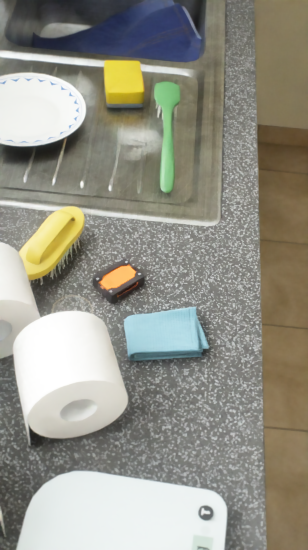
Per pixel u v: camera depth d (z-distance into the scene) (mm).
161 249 1181
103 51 1773
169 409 1000
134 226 1209
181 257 1173
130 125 1375
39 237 1104
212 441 975
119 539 867
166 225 1215
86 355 906
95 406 935
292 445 2009
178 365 1046
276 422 2050
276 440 2015
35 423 917
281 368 2163
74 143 1332
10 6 1584
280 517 1879
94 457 949
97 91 1432
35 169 1283
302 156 2763
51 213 1214
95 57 1490
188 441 973
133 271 1127
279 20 2446
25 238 1176
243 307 1119
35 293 1108
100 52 1771
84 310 1095
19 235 1179
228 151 1342
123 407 946
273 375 2146
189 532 878
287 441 2015
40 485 921
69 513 882
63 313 940
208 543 871
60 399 895
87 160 1302
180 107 1419
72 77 1454
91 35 1818
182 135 1367
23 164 1288
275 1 2400
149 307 1107
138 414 992
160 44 1730
